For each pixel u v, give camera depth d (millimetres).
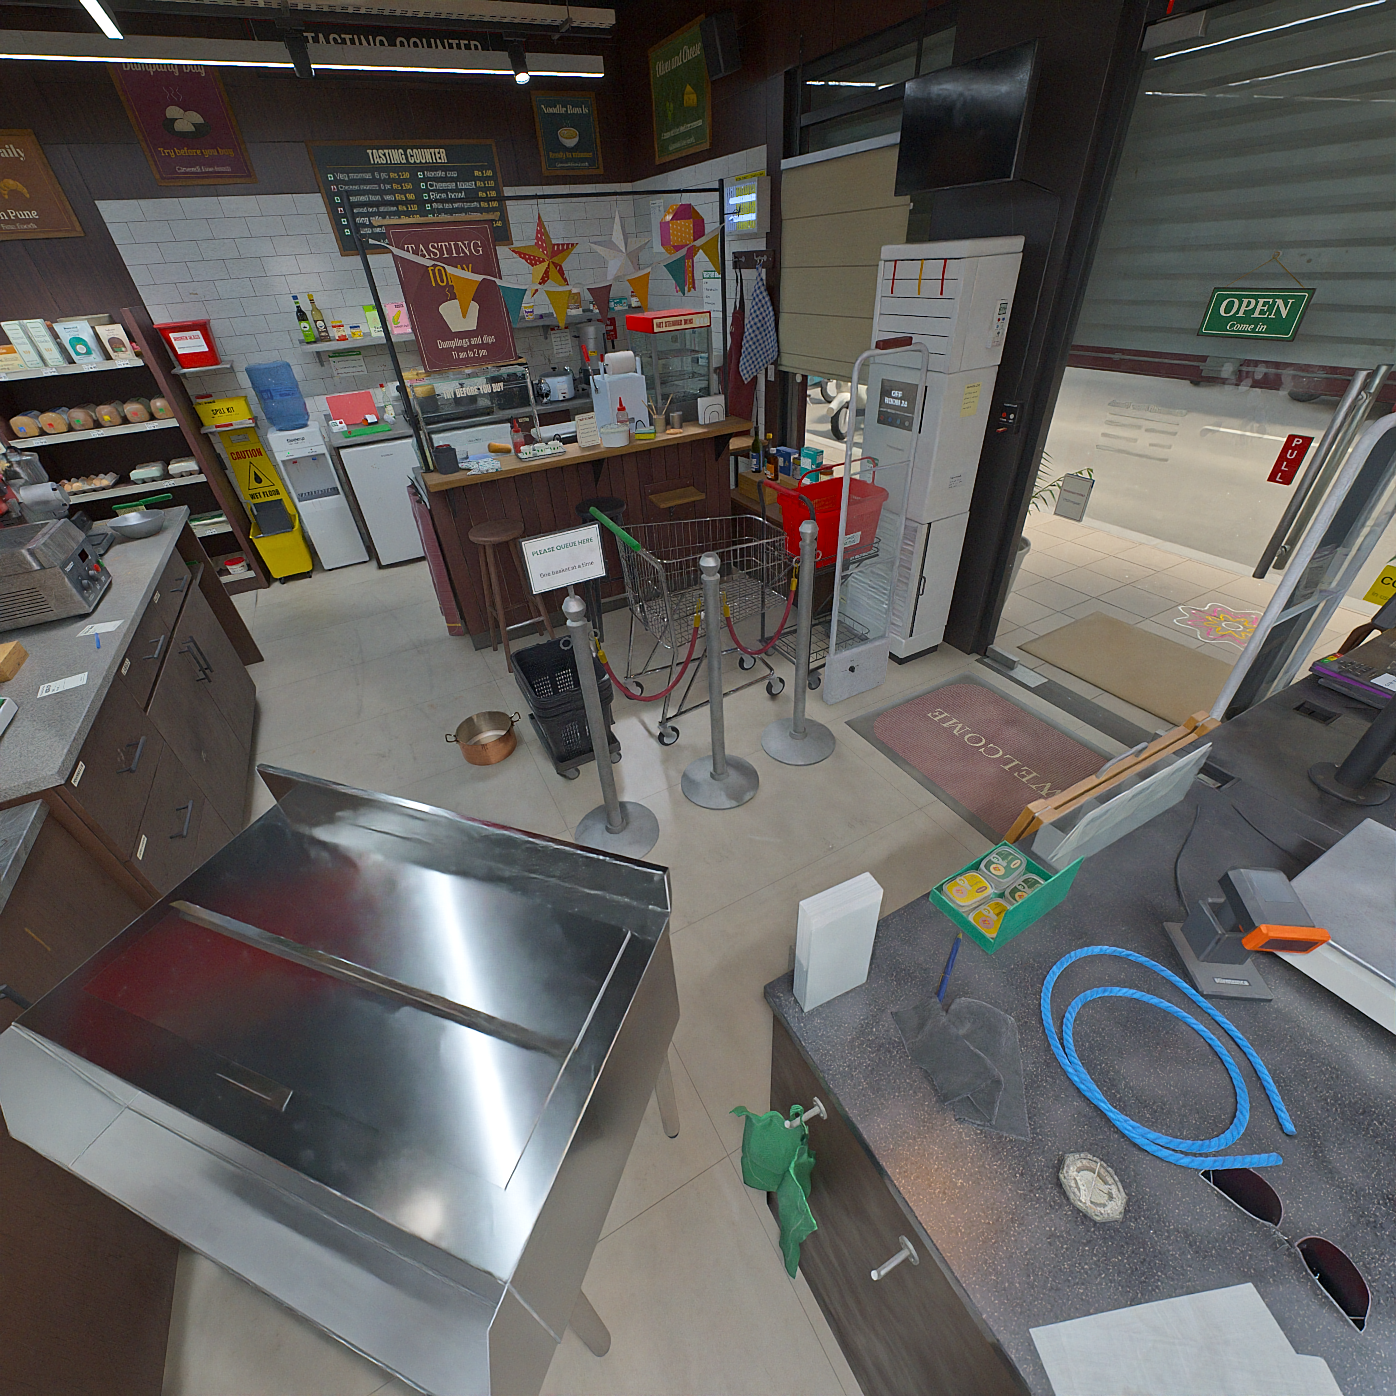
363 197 3950
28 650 1900
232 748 2541
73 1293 1057
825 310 3230
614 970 972
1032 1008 849
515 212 4368
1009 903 970
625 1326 1263
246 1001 965
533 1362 784
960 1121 745
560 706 2322
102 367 3489
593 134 4346
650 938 1013
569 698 2322
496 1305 864
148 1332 1179
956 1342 697
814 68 2917
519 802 2506
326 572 4581
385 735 2924
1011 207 2294
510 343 2810
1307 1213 659
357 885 1129
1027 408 2486
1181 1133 723
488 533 2999
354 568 4610
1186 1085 763
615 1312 1280
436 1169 772
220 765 2359
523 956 993
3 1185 1004
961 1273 638
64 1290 1043
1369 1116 725
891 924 965
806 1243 1188
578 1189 841
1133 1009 839
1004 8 2110
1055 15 1990
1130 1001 848
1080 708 2760
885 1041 826
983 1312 614
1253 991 831
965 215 2456
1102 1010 841
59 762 1434
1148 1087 763
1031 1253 647
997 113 2026
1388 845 918
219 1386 1229
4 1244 972
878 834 2258
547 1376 1213
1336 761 1187
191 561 3063
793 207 3192
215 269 3817
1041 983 876
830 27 2723
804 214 3145
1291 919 752
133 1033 937
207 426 3954
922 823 2287
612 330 5004
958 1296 644
